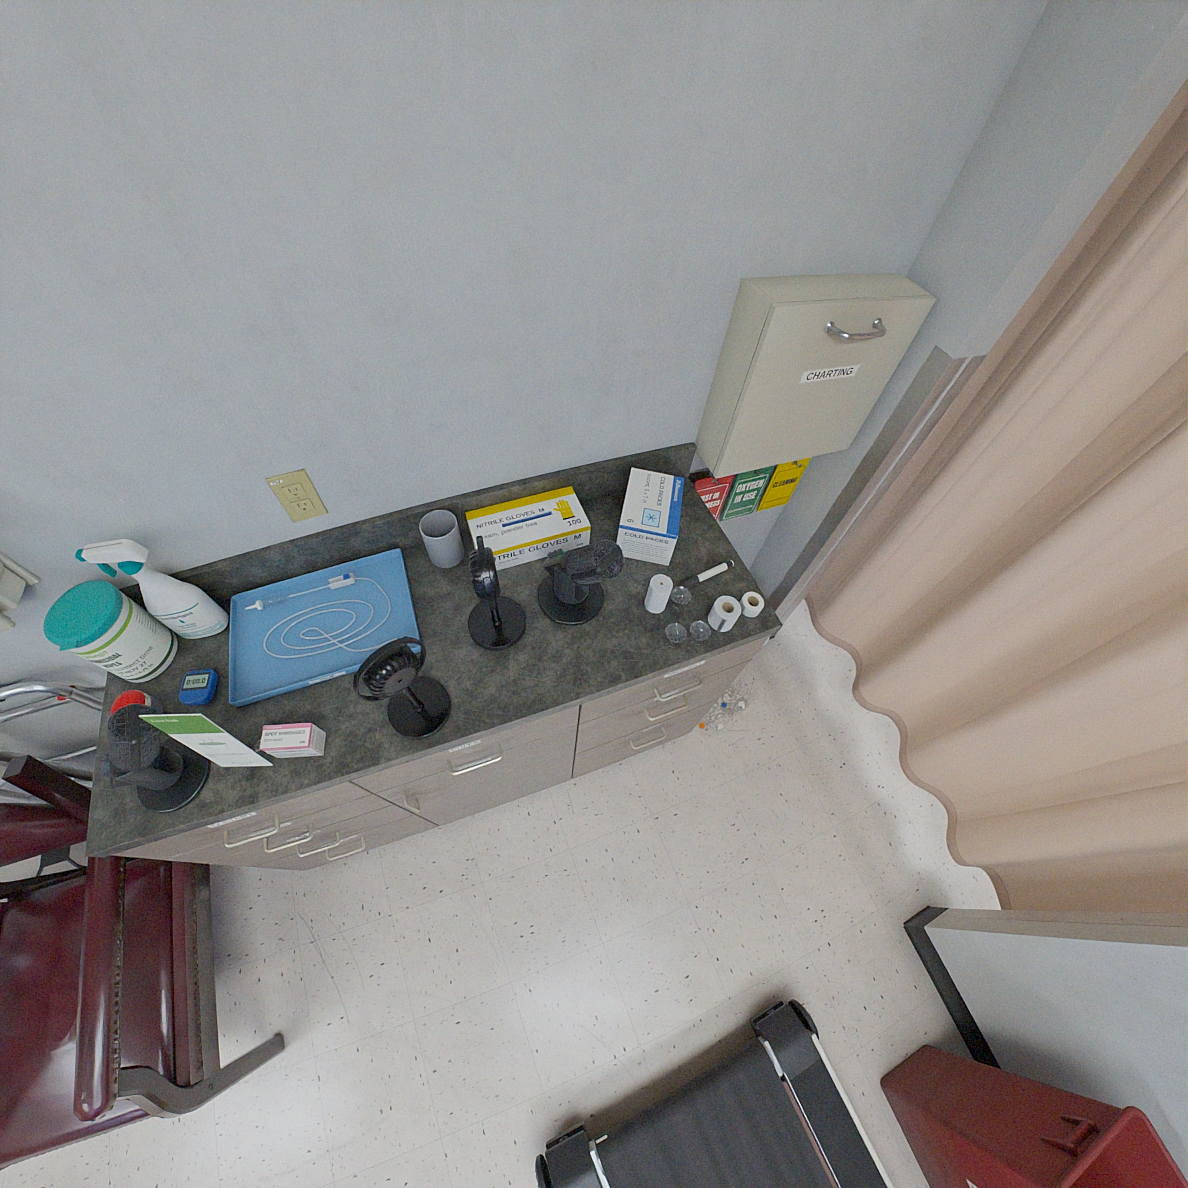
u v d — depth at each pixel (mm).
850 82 563
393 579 963
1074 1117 754
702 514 1114
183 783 714
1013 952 1038
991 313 784
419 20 394
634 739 1368
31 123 341
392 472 856
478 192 544
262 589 914
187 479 694
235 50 363
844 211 729
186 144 401
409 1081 1144
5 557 648
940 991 1309
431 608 936
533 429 903
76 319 472
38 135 349
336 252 538
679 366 901
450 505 958
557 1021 1251
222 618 863
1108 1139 684
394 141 469
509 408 842
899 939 1398
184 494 712
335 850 1224
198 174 423
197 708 791
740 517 1473
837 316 786
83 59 326
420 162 495
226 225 469
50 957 887
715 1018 1273
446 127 476
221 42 355
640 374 885
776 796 1640
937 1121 955
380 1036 1195
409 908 1383
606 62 473
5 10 287
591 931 1387
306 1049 1159
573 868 1484
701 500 1138
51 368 497
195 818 695
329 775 754
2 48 301
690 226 674
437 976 1291
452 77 441
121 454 617
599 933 1385
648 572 1015
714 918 1423
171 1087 783
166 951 955
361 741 789
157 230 445
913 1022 1271
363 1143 1059
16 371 482
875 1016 1280
